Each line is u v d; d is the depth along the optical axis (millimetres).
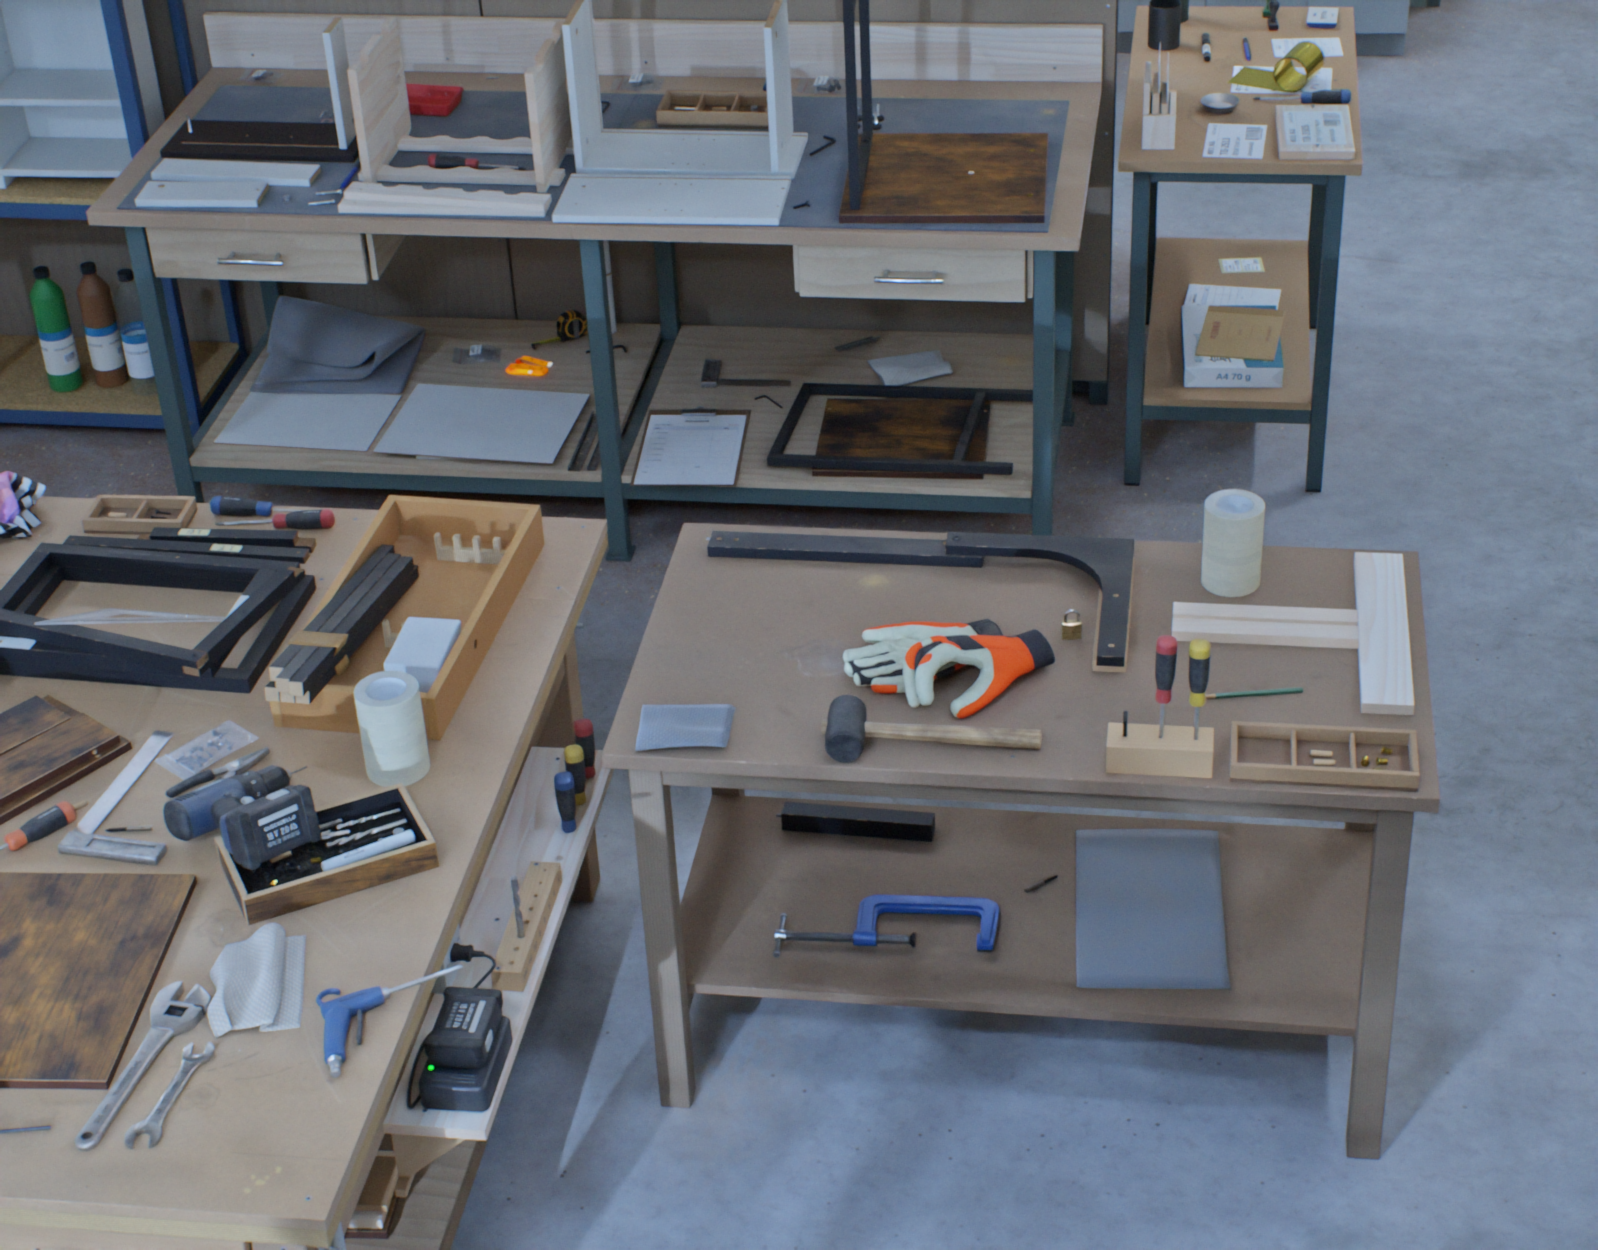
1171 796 3779
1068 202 5235
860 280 5252
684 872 4809
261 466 5728
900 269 5226
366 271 5414
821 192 5317
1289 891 4345
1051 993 4161
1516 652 5280
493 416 5810
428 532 4408
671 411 5826
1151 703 3937
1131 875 4387
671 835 4031
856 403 5795
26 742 3928
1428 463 5912
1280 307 6094
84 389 6269
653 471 5607
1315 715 3893
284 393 5973
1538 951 4531
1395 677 3934
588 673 5361
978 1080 4324
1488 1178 4098
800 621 4164
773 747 3885
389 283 6306
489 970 3718
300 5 5954
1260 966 4194
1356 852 4423
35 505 4571
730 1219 4092
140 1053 3373
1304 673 3984
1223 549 4125
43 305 6132
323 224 5327
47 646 4098
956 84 5767
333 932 3576
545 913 3878
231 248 5423
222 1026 3412
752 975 4228
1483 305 6536
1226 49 5917
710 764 3870
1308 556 4258
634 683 4040
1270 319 5928
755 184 5327
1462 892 4669
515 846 4051
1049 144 5466
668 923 4088
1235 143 5484
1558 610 5399
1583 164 7197
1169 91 5545
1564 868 4713
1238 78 5772
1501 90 7647
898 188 5273
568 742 4558
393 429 5780
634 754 3886
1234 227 6974
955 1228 4056
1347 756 3798
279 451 5756
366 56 5355
